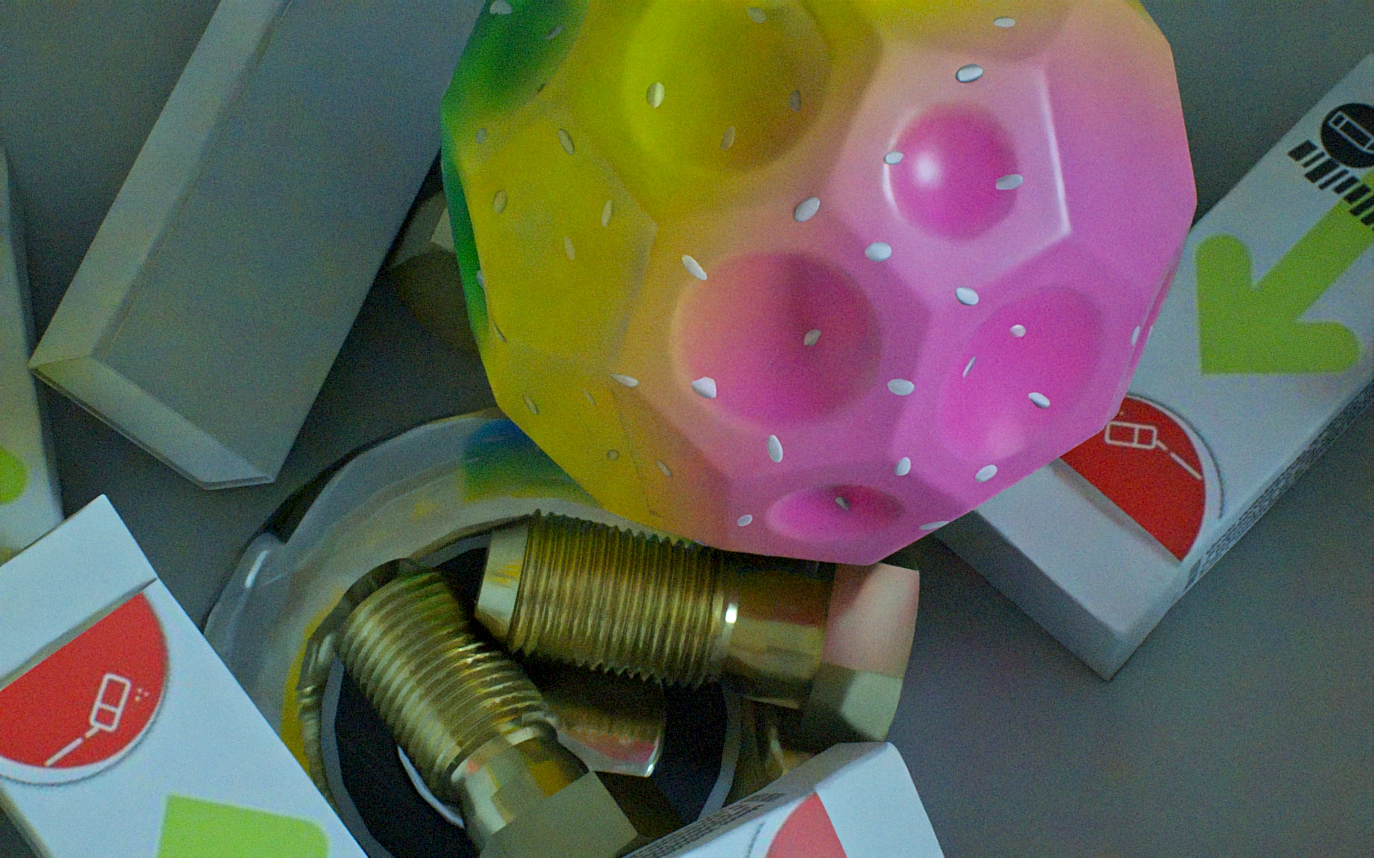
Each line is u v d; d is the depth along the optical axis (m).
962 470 0.347
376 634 0.378
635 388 0.341
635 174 0.335
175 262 0.381
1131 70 0.350
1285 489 0.396
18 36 0.415
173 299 0.381
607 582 0.372
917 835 0.361
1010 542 0.382
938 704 0.389
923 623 0.392
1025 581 0.386
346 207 0.393
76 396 0.389
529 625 0.373
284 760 0.362
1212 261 0.393
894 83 0.333
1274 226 0.394
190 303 0.382
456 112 0.356
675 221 0.334
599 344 0.341
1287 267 0.392
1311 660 0.391
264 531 0.394
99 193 0.409
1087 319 0.347
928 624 0.392
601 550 0.373
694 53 0.339
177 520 0.396
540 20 0.355
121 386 0.381
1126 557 0.381
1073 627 0.385
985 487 0.351
